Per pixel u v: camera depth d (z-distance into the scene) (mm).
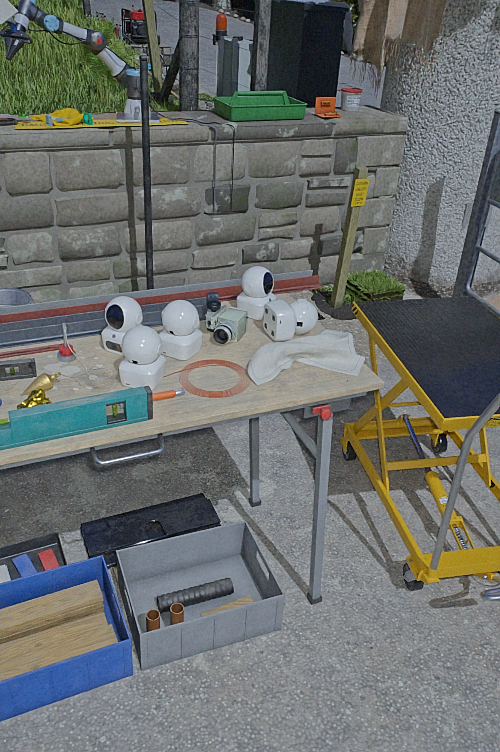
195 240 3510
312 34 4605
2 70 6342
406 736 1642
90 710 1661
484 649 1866
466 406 1758
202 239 3509
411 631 1905
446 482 2477
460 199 3758
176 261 3508
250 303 1748
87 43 2992
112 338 1556
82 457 2503
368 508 2336
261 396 1452
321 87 4825
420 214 3859
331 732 1641
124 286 3465
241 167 3392
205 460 2522
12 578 1996
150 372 1423
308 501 2352
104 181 3156
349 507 2336
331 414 1609
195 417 1372
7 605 1839
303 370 1556
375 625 1916
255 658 1806
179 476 2435
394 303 2296
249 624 1815
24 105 5355
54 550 2098
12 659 1658
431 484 2256
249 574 2040
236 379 1508
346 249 3517
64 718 1641
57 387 1445
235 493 2370
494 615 1967
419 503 2371
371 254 3983
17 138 2918
